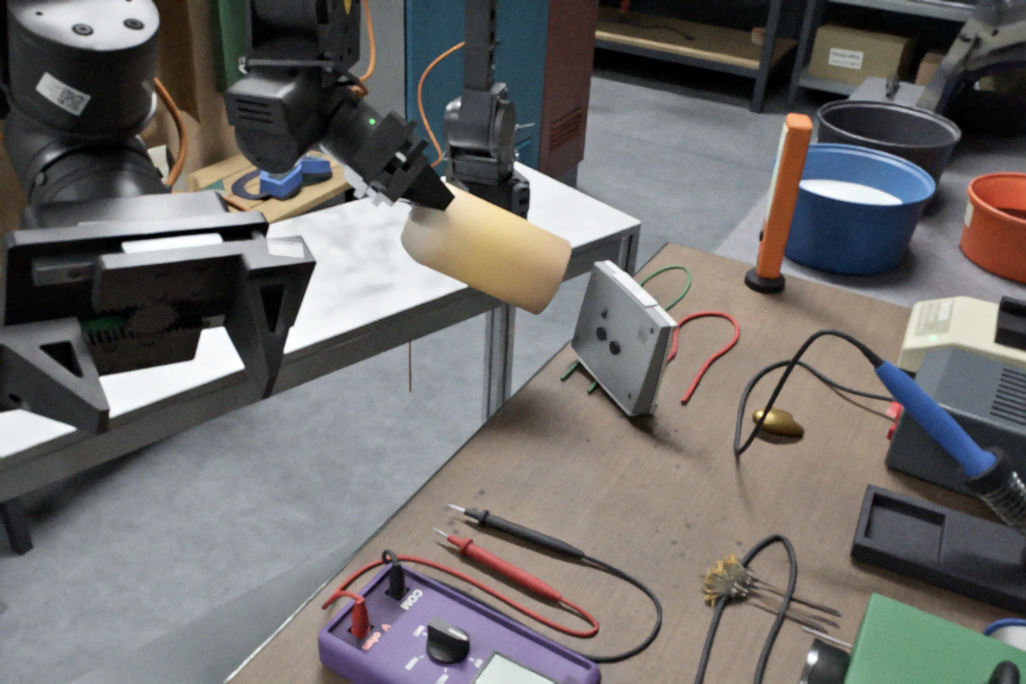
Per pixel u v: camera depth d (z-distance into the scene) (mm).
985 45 1557
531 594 706
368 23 881
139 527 1995
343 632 632
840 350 1021
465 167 1321
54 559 1908
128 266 370
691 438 877
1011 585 711
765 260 1102
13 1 374
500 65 2834
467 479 812
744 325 1055
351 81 794
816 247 1205
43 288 380
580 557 733
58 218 376
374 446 2261
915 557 731
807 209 1189
